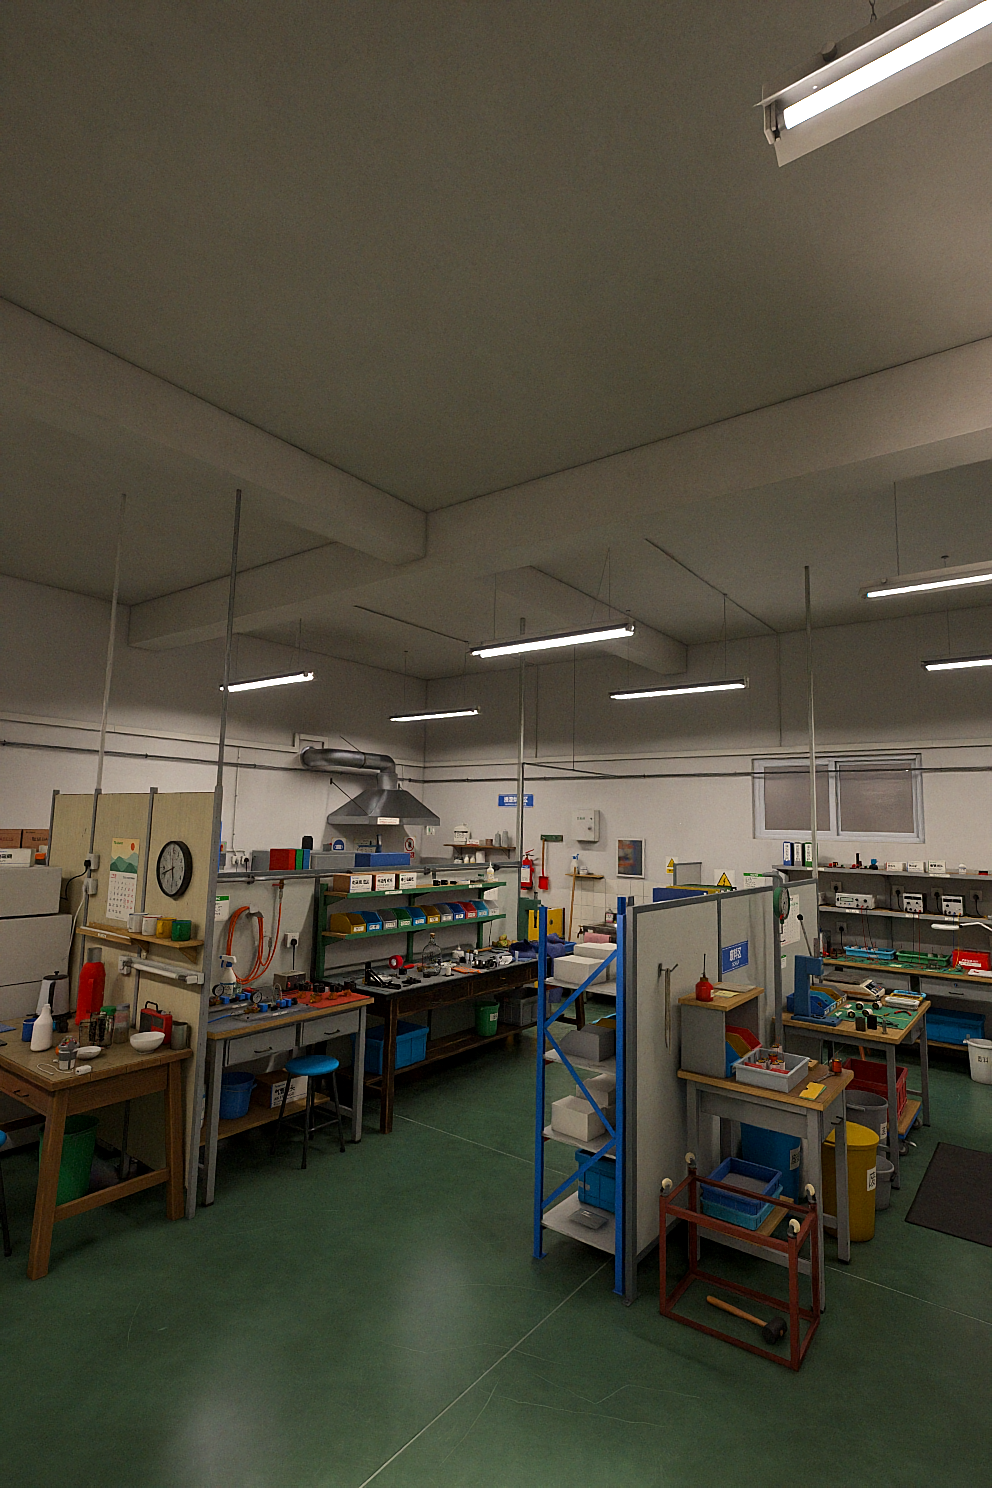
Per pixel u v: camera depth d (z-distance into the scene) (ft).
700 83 6.573
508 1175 12.888
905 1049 21.062
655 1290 9.769
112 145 7.318
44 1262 9.783
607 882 27.361
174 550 18.343
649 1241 9.980
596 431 12.377
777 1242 8.626
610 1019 11.528
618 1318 9.193
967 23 3.614
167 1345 8.534
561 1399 7.869
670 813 26.196
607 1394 7.953
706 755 25.499
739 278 8.878
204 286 9.225
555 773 29.261
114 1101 10.776
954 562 17.897
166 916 12.521
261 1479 6.828
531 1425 7.517
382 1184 12.459
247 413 12.083
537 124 6.993
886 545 16.948
